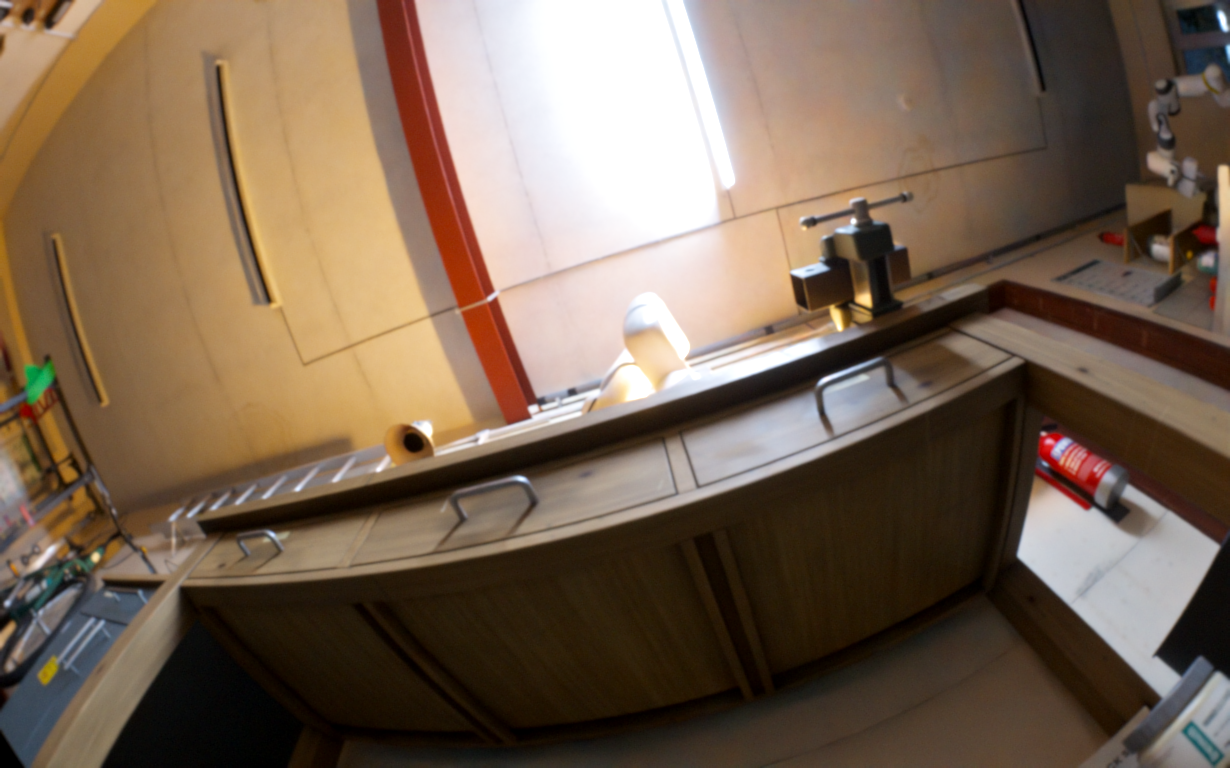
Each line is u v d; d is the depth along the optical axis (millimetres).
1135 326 1179
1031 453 499
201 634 421
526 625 463
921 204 2285
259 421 2035
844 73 2044
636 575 460
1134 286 1411
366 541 456
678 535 426
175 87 1416
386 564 407
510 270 2075
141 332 1722
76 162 1248
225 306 1838
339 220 1869
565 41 1834
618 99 1945
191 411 1926
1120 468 635
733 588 458
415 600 435
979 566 571
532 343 2179
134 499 1952
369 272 1962
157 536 1534
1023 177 2342
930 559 537
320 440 2128
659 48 1904
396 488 545
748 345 2239
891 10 1974
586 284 2145
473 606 446
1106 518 638
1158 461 259
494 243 2031
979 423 482
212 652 423
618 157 2016
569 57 1858
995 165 2292
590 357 2239
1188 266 1277
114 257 1546
